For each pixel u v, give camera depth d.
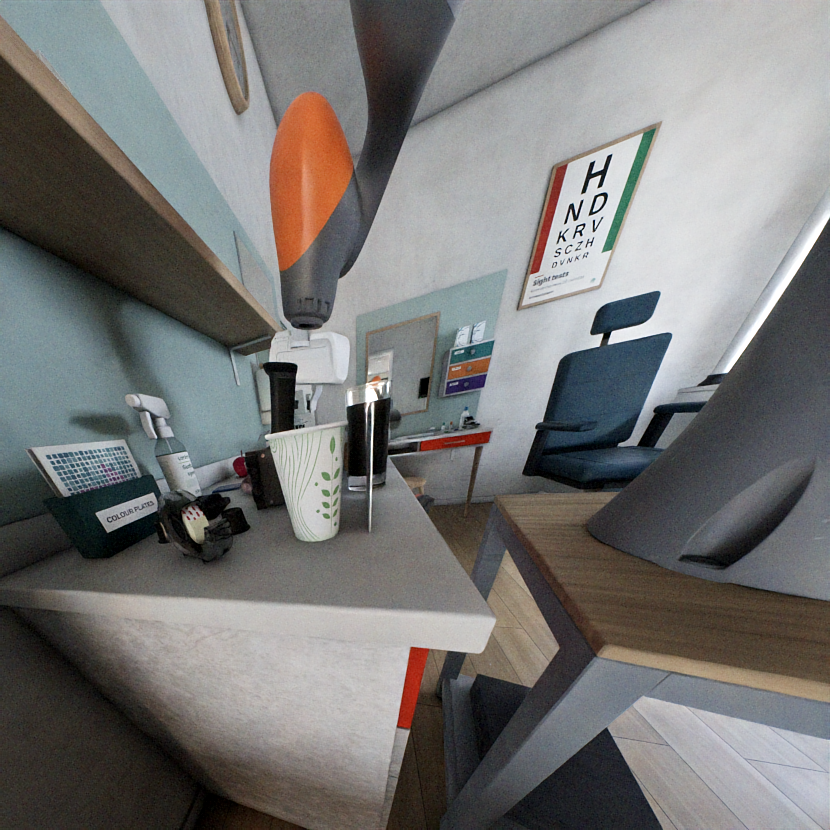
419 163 1.486
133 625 0.259
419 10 0.223
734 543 0.220
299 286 0.388
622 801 0.440
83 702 0.413
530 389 1.895
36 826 0.354
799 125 1.166
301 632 0.178
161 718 0.427
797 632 0.172
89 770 0.423
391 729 0.236
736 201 1.301
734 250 1.376
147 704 0.403
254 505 0.428
